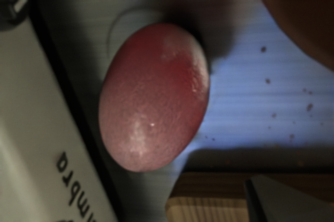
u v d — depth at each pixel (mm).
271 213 142
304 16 229
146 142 257
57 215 325
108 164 373
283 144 307
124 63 265
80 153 340
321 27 229
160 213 378
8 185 308
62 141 328
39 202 315
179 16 291
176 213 337
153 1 293
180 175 346
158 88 257
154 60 261
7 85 296
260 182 165
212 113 315
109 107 261
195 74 268
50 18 327
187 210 332
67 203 332
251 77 293
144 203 379
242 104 304
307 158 305
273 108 297
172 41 268
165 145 260
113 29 313
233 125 314
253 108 302
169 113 258
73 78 345
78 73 341
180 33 275
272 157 315
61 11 321
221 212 321
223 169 334
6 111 295
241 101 303
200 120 275
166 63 262
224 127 317
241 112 307
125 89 258
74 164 336
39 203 315
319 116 288
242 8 274
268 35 276
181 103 261
